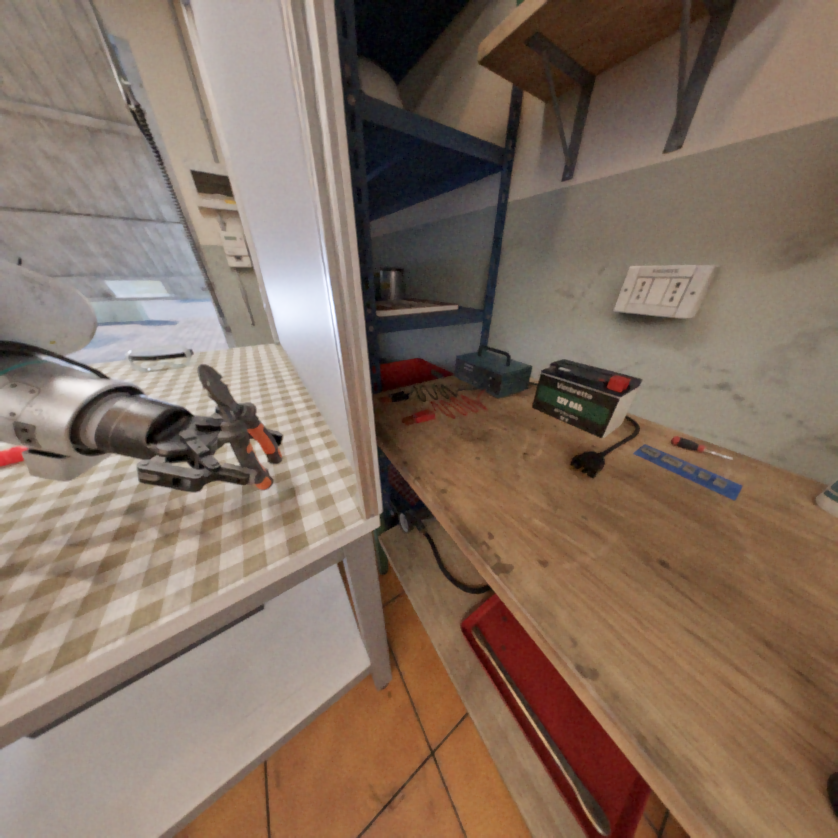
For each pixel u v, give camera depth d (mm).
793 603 232
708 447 444
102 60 1306
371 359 632
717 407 442
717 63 356
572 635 209
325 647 580
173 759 445
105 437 270
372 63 657
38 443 255
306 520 335
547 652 211
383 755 585
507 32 386
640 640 207
